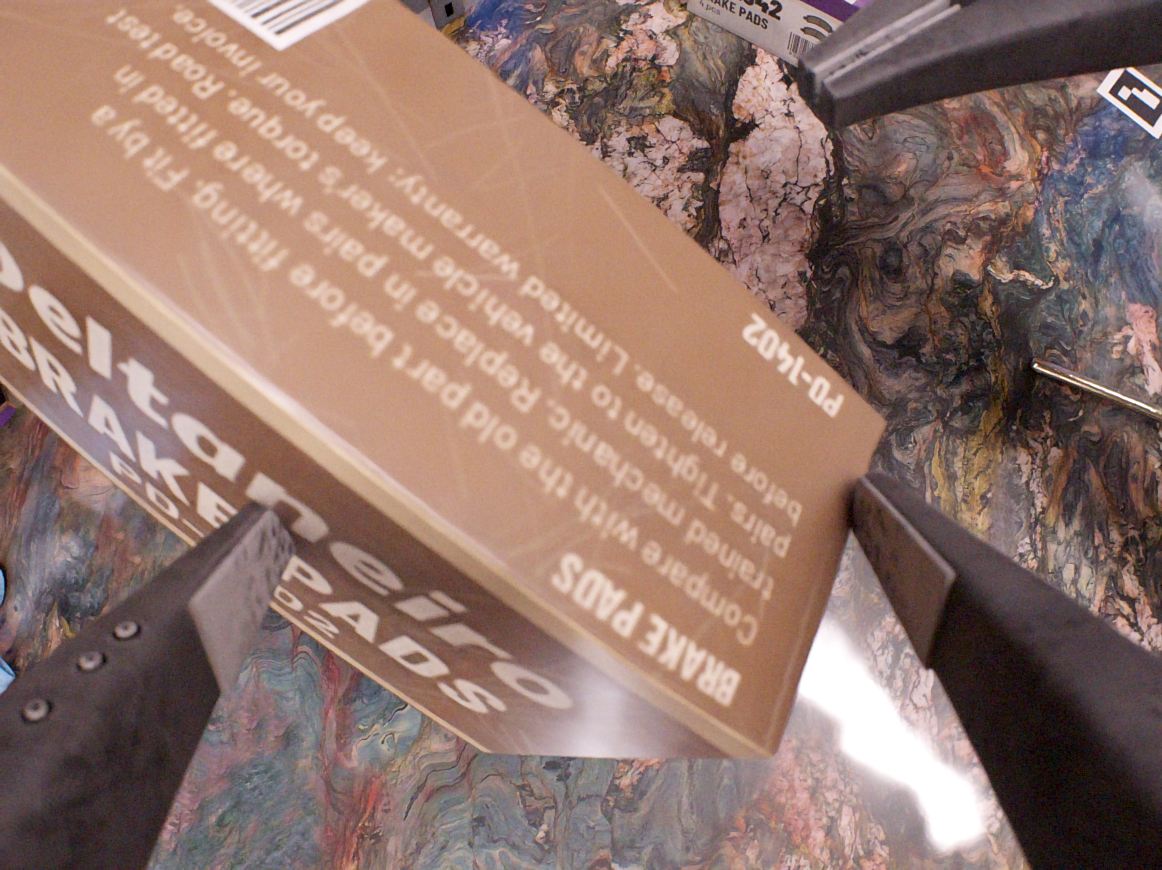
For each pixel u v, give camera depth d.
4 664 0.372
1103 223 0.426
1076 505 0.373
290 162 0.086
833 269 0.421
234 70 0.086
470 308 0.092
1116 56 0.112
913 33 0.113
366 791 0.349
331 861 0.339
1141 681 0.058
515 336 0.094
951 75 0.115
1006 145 0.446
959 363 0.400
